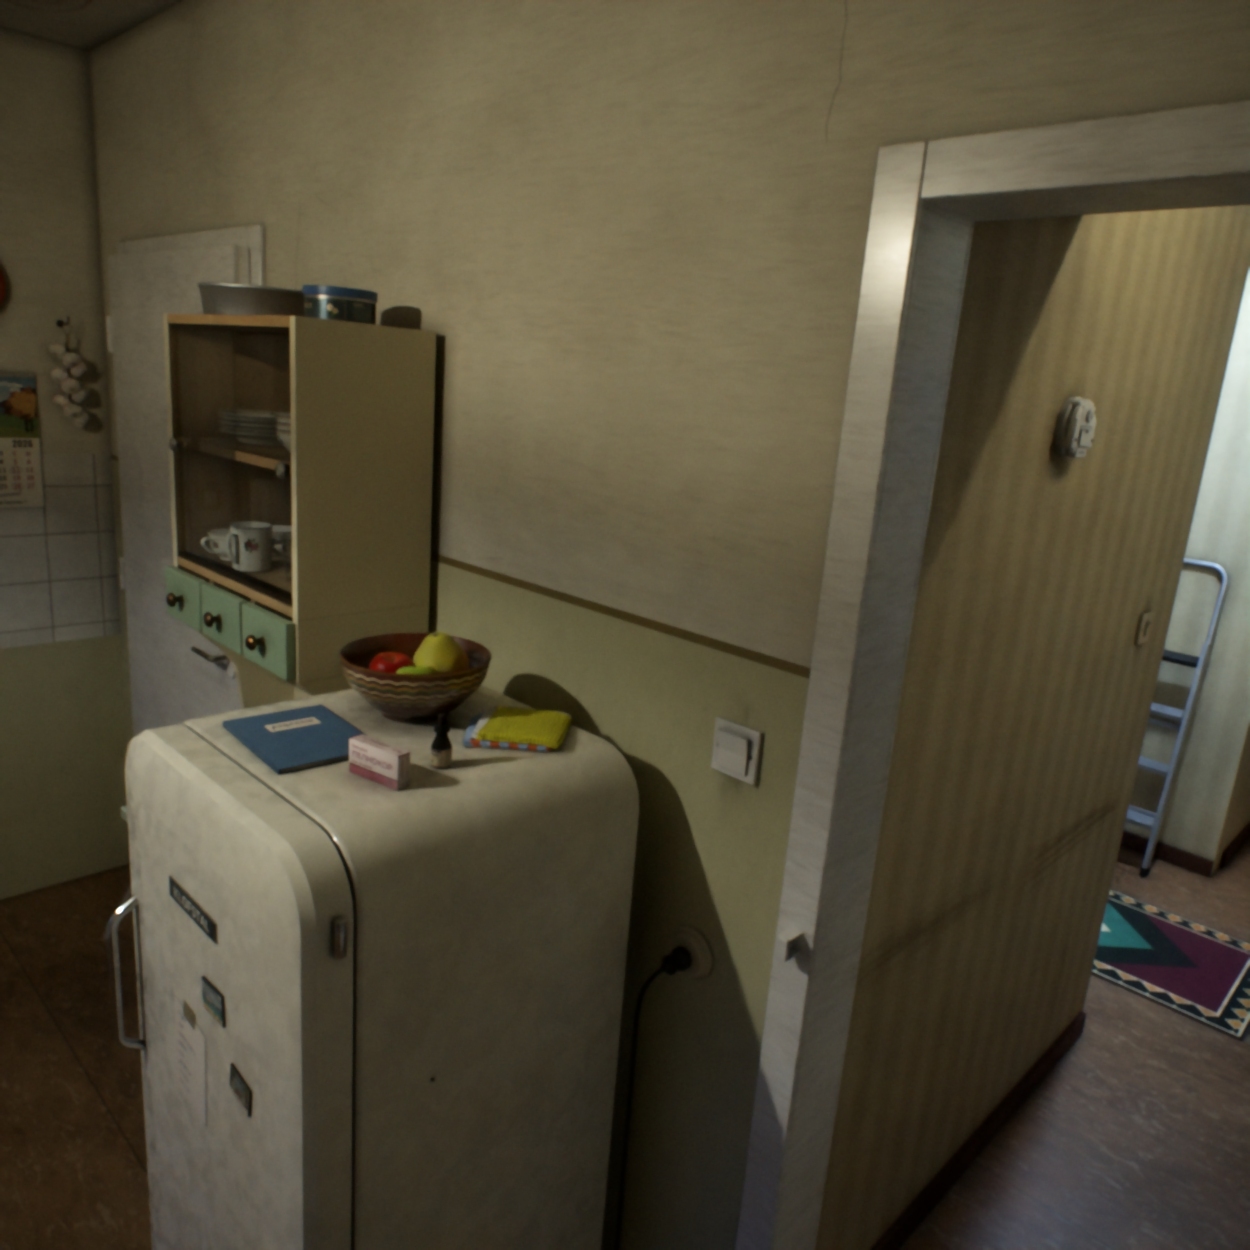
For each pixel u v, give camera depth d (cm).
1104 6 92.1
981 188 101.2
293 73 198.3
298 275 207.0
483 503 170.7
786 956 128.3
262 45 205.8
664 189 132.9
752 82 120.8
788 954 129.8
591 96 140.4
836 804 124.8
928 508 124.4
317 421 158.7
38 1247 193.4
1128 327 185.8
